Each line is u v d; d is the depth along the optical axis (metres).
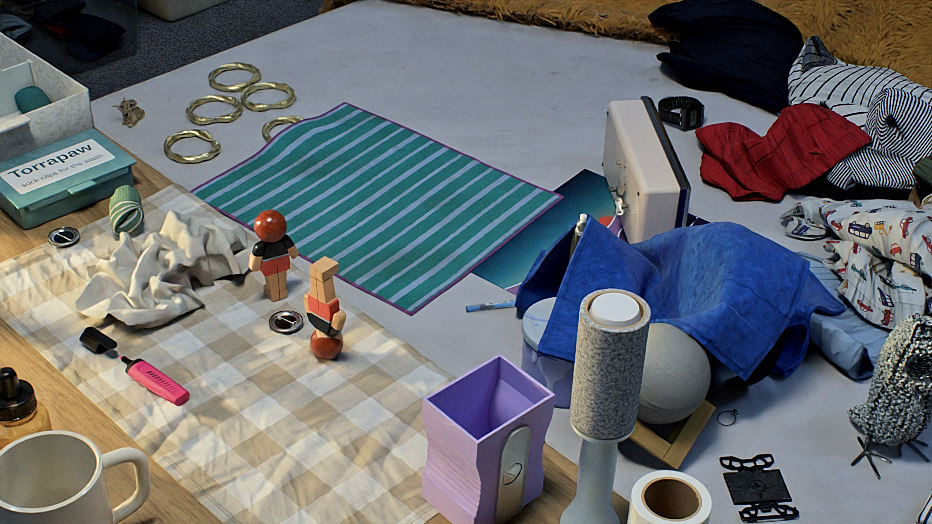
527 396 1.016
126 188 1.344
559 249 1.424
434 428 0.985
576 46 2.044
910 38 1.955
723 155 1.725
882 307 1.476
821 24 1.941
